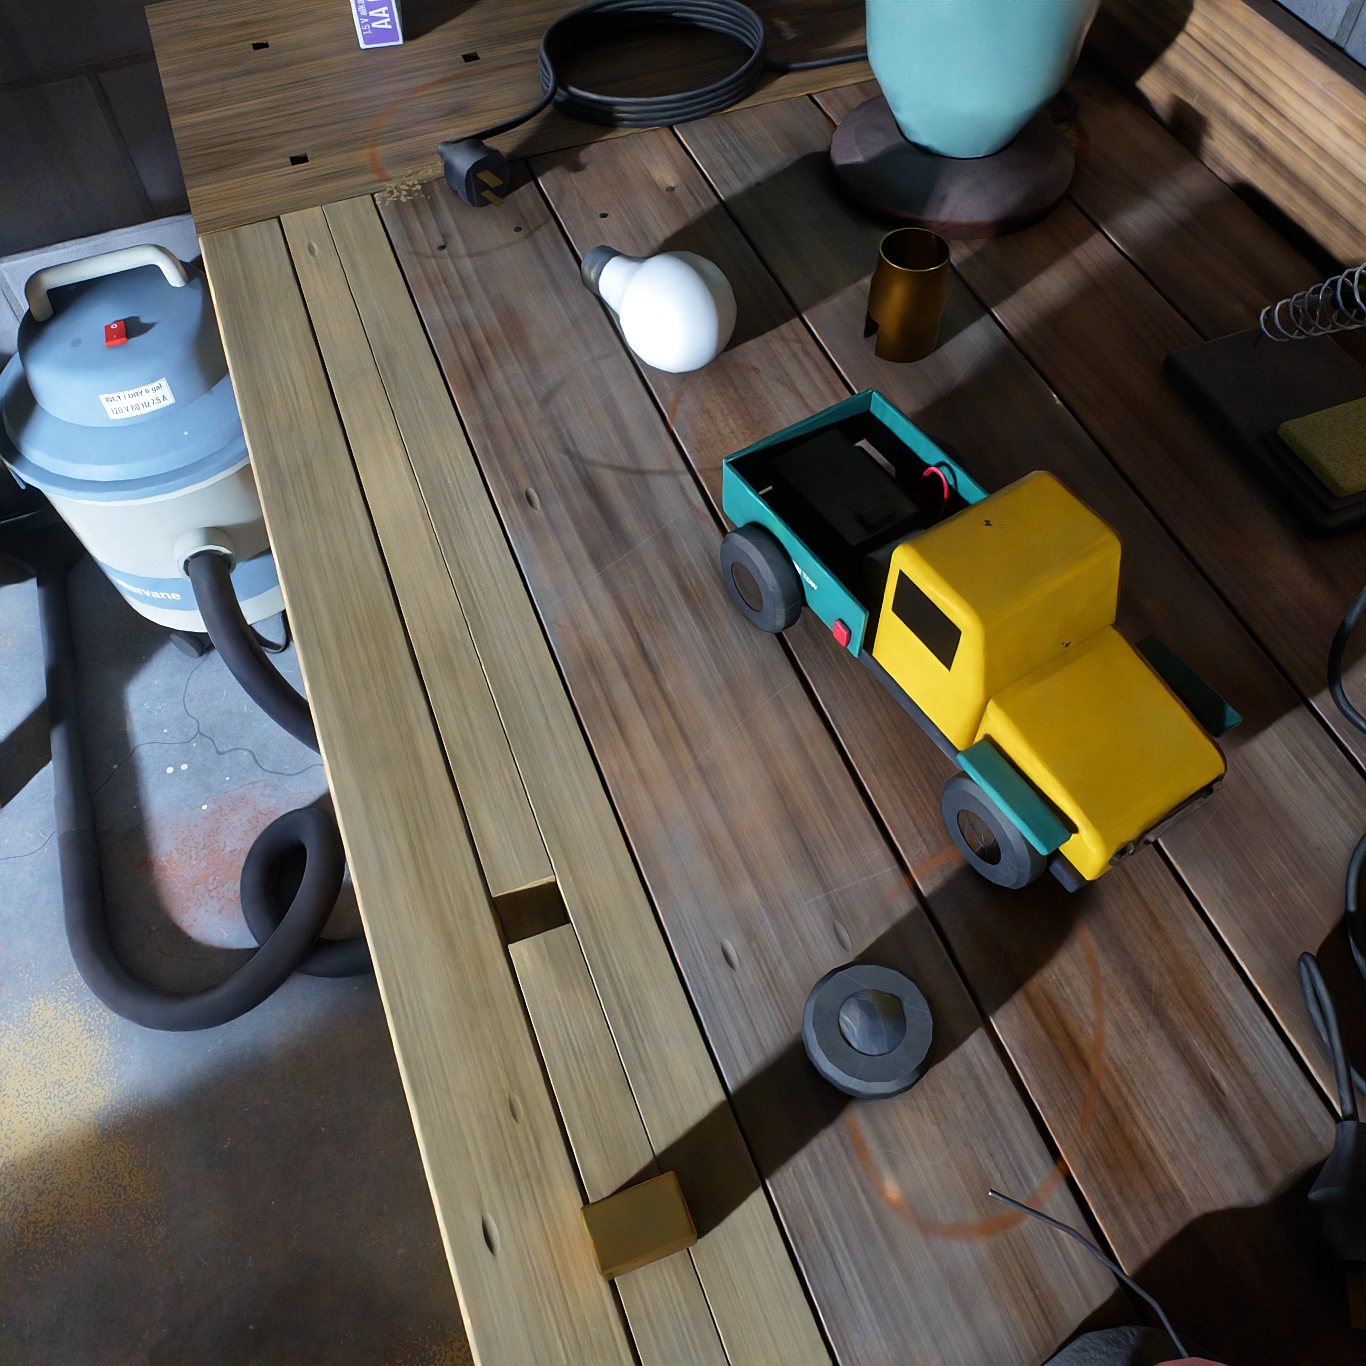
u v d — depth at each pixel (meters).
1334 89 0.612
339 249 0.681
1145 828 0.415
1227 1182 0.391
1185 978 0.431
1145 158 0.720
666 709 0.500
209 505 1.341
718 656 0.515
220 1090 1.278
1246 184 0.691
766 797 0.476
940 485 0.515
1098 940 0.440
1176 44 0.708
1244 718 0.493
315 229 0.692
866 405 0.531
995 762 0.424
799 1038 0.421
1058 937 0.441
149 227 1.488
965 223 0.666
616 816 0.474
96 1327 1.148
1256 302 0.643
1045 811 0.413
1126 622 0.522
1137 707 0.429
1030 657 0.428
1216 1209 0.386
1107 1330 0.359
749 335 0.633
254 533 1.415
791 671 0.510
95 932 1.340
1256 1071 0.411
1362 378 0.591
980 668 0.416
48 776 1.503
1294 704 0.496
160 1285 1.169
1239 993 0.427
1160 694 0.433
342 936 1.376
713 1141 0.401
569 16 0.780
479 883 0.456
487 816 0.473
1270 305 0.641
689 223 0.689
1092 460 0.577
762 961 0.437
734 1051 0.419
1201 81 0.699
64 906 1.365
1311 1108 0.404
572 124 0.749
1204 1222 0.384
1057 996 0.428
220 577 1.345
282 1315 1.153
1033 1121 0.403
